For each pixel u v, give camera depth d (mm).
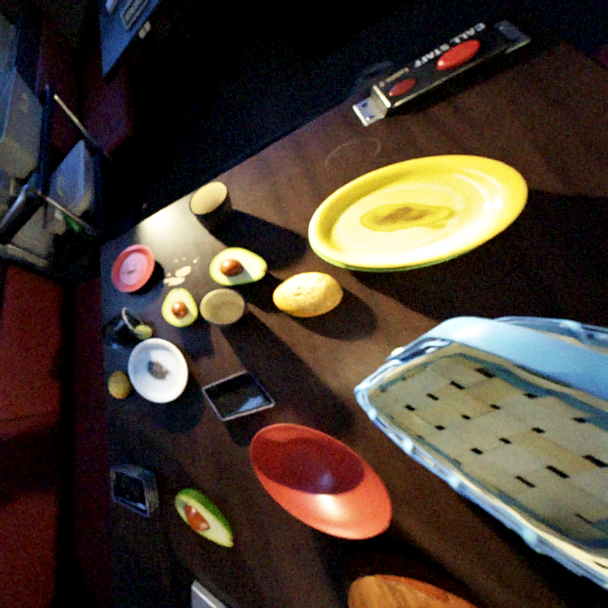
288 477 294
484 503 158
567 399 183
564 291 203
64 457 1008
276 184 396
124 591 449
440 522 224
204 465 389
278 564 300
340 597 258
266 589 303
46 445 893
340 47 911
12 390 840
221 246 447
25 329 947
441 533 222
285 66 1058
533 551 191
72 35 1762
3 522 714
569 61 223
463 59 258
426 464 178
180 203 544
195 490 369
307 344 323
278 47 1101
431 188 249
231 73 1271
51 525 831
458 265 246
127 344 577
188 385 439
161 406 472
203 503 342
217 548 352
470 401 223
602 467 179
